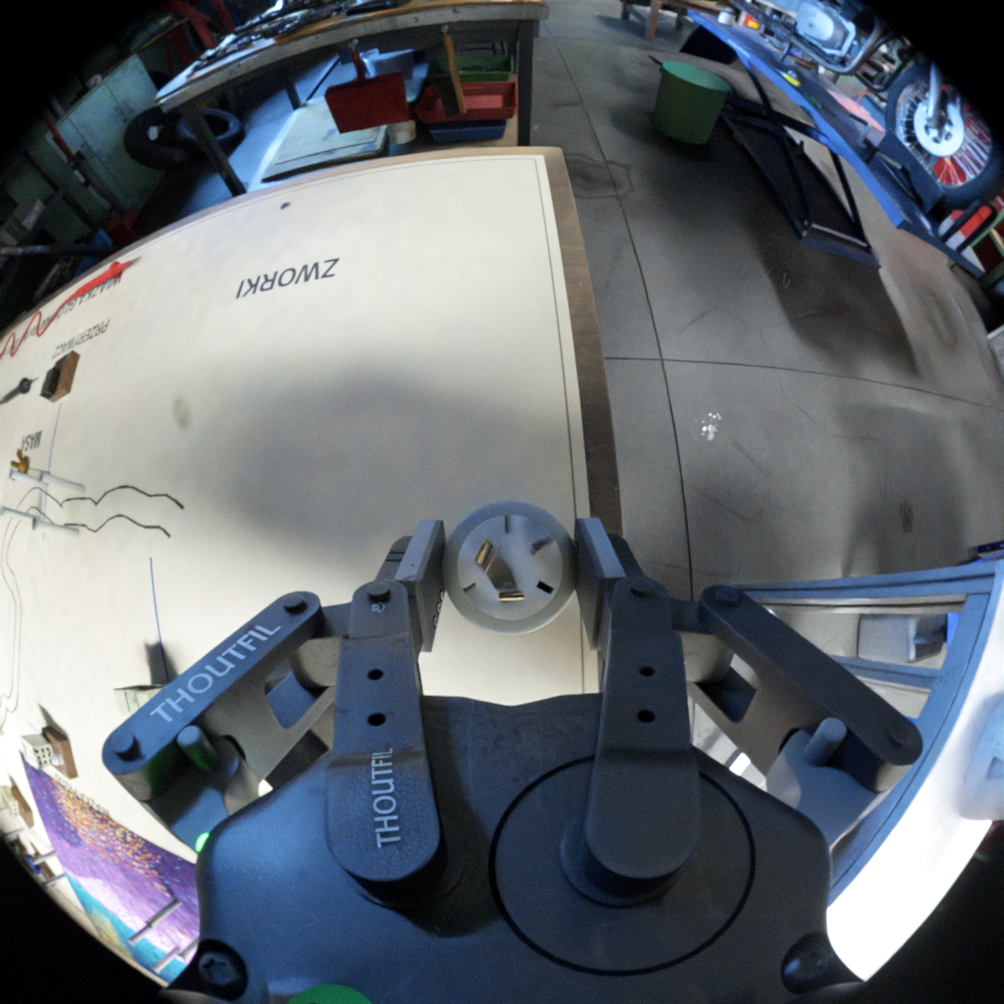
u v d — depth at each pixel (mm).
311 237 215
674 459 1013
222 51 512
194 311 207
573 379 191
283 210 223
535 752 51
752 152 1298
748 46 901
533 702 61
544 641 168
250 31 579
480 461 183
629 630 74
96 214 1063
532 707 60
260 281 209
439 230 213
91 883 109
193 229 227
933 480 998
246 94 1616
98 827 130
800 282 1151
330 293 204
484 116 992
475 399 189
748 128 1403
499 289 202
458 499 180
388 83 713
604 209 1198
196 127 678
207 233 224
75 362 202
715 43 1321
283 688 81
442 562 122
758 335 1095
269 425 188
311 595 84
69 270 972
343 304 202
